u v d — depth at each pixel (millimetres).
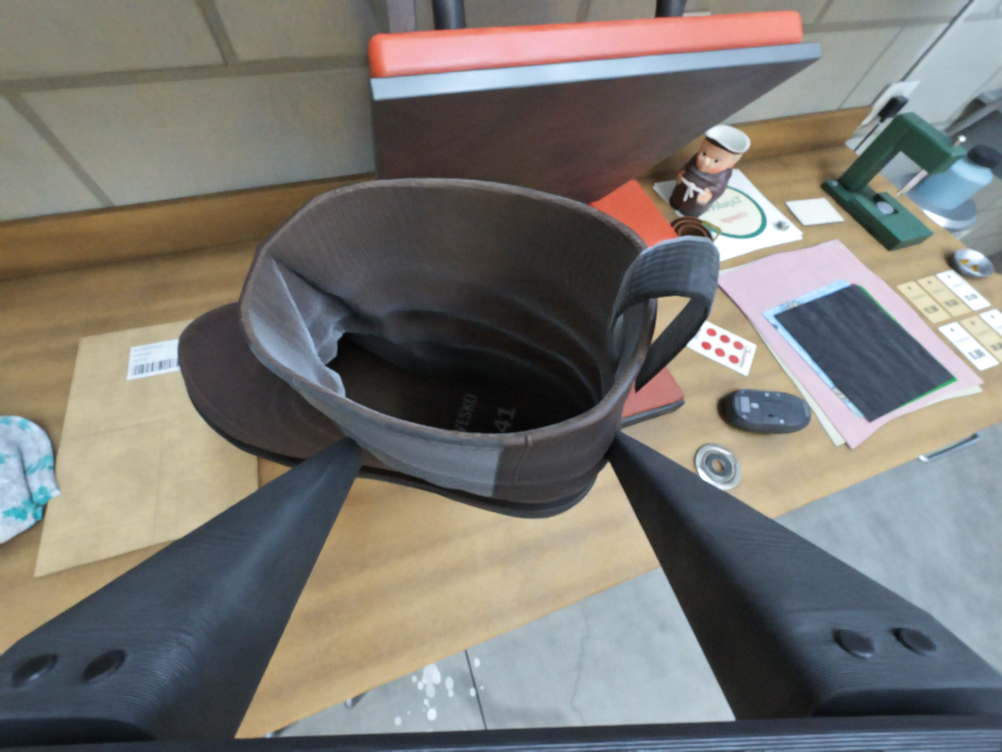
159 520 440
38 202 522
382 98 218
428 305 170
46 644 60
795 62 286
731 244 740
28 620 392
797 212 797
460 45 230
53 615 396
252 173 581
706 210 753
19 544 422
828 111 847
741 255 729
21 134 461
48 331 541
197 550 81
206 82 477
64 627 63
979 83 948
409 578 438
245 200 588
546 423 234
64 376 513
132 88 460
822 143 910
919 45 789
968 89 953
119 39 423
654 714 1123
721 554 80
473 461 98
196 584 72
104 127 481
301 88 513
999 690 55
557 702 1117
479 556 454
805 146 899
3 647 381
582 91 258
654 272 70
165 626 63
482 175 371
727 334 636
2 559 414
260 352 98
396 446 103
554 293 140
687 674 1174
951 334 678
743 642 70
